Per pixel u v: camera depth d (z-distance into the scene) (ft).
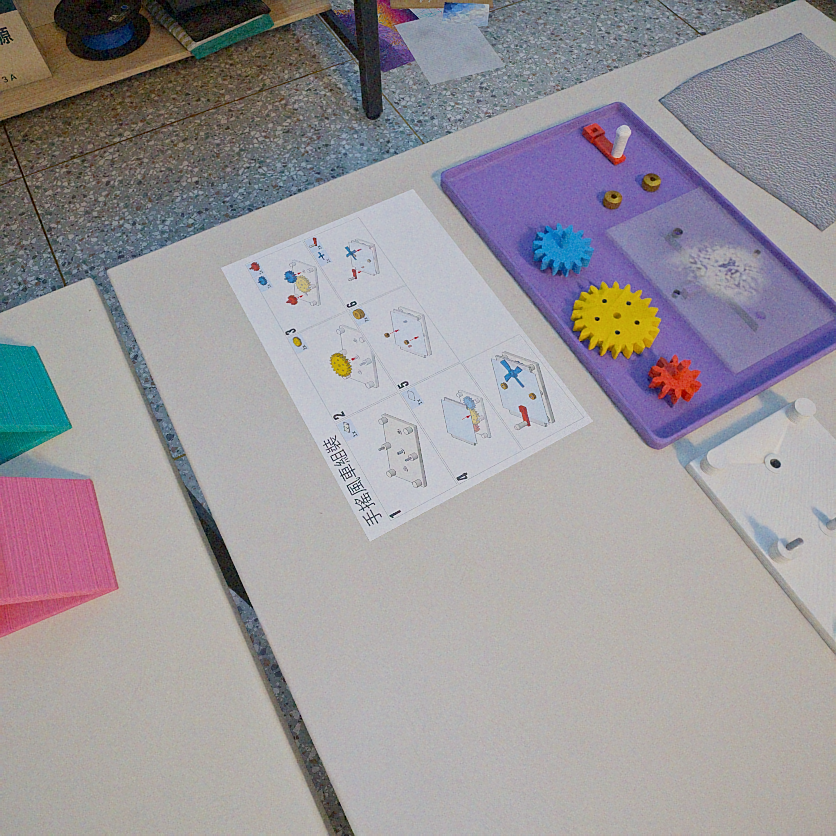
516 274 1.427
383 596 1.136
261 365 1.353
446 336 1.381
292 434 1.280
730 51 1.823
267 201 5.058
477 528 1.191
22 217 5.002
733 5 6.217
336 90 5.658
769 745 1.024
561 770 1.011
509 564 1.160
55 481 1.174
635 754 1.020
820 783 0.999
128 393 1.324
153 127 5.458
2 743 1.031
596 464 1.247
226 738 1.034
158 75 5.772
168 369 1.350
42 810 0.988
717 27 6.056
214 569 1.166
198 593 1.139
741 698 1.056
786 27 1.875
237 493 1.224
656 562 1.160
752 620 1.113
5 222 4.980
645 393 1.307
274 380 1.337
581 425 1.284
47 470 1.248
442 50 5.898
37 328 1.400
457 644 1.098
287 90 5.663
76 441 1.276
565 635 1.104
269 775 1.010
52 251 4.842
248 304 1.423
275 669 3.495
